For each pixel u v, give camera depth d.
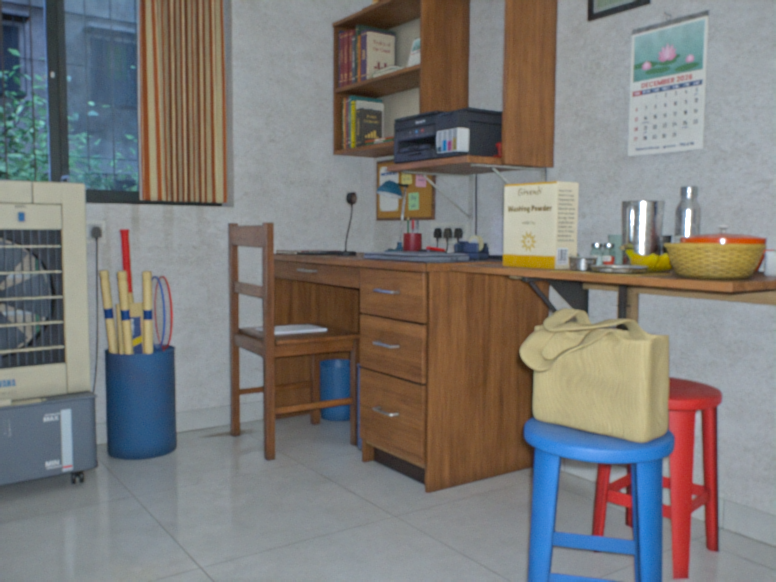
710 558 1.919
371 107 3.294
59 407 2.333
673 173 2.209
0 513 2.190
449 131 2.486
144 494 2.355
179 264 3.038
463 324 2.413
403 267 2.386
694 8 2.130
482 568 1.853
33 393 2.352
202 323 3.113
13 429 2.255
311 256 2.899
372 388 2.592
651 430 1.402
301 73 3.293
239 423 3.025
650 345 1.380
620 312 2.330
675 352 2.230
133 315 2.872
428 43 2.818
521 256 2.107
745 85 2.015
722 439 2.115
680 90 2.166
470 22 2.930
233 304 2.973
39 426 2.300
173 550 1.945
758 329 2.014
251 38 3.146
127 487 2.418
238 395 3.013
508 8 2.420
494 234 2.867
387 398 2.516
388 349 2.499
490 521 2.154
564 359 1.508
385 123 3.435
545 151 2.566
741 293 2.027
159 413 2.733
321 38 3.338
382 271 2.509
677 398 1.792
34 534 2.041
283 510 2.228
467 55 2.932
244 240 2.830
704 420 1.940
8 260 2.361
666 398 1.446
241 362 3.229
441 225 3.087
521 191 2.095
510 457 2.583
